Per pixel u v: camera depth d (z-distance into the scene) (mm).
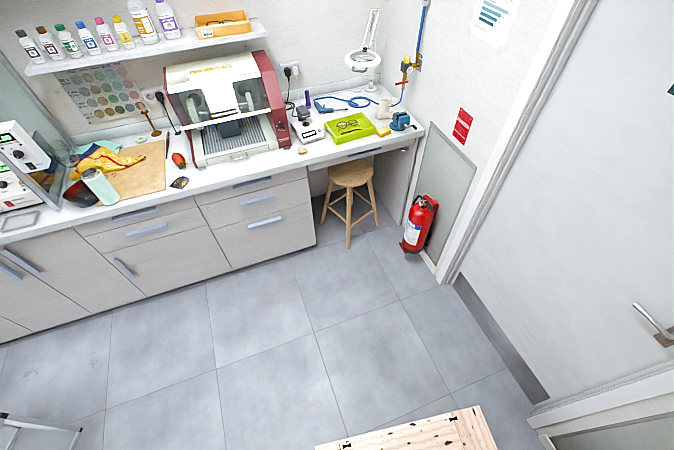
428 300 2087
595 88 949
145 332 1983
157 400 1741
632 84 858
